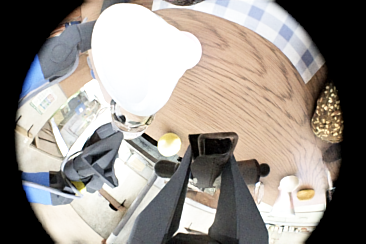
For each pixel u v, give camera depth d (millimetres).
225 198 60
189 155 74
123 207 1173
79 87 902
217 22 51
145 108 65
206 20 53
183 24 66
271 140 119
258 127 122
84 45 66
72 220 538
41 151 516
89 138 133
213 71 103
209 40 73
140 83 52
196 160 58
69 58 53
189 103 166
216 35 64
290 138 90
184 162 69
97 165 124
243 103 112
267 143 128
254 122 121
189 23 63
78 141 1419
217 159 55
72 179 117
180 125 228
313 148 60
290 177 120
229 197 53
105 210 1056
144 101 61
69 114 3634
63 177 100
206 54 89
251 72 77
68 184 101
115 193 1282
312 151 63
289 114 74
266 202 327
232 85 104
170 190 53
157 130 309
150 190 1499
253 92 93
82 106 3817
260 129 122
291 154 102
